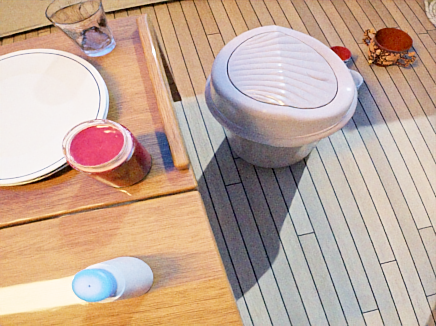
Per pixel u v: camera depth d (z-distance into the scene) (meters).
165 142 0.466
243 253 1.138
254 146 0.961
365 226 1.164
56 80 0.470
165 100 0.458
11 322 0.407
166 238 0.436
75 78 0.466
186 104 1.265
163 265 0.429
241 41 0.783
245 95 0.763
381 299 1.105
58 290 0.418
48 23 1.305
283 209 1.175
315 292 1.110
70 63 0.470
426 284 1.118
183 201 0.447
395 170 1.214
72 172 0.454
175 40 1.338
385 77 1.309
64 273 0.423
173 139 0.444
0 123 0.453
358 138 1.242
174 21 1.363
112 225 0.439
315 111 0.769
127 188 0.450
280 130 0.791
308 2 1.400
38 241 0.432
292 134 0.812
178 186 0.452
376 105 1.277
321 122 0.782
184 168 0.448
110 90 0.485
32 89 0.466
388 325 1.084
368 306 1.100
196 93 1.277
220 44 1.334
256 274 1.122
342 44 1.344
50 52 0.473
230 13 1.376
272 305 1.098
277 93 0.742
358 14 1.388
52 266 0.425
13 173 0.428
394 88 1.297
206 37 1.343
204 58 1.317
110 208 0.444
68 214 0.451
